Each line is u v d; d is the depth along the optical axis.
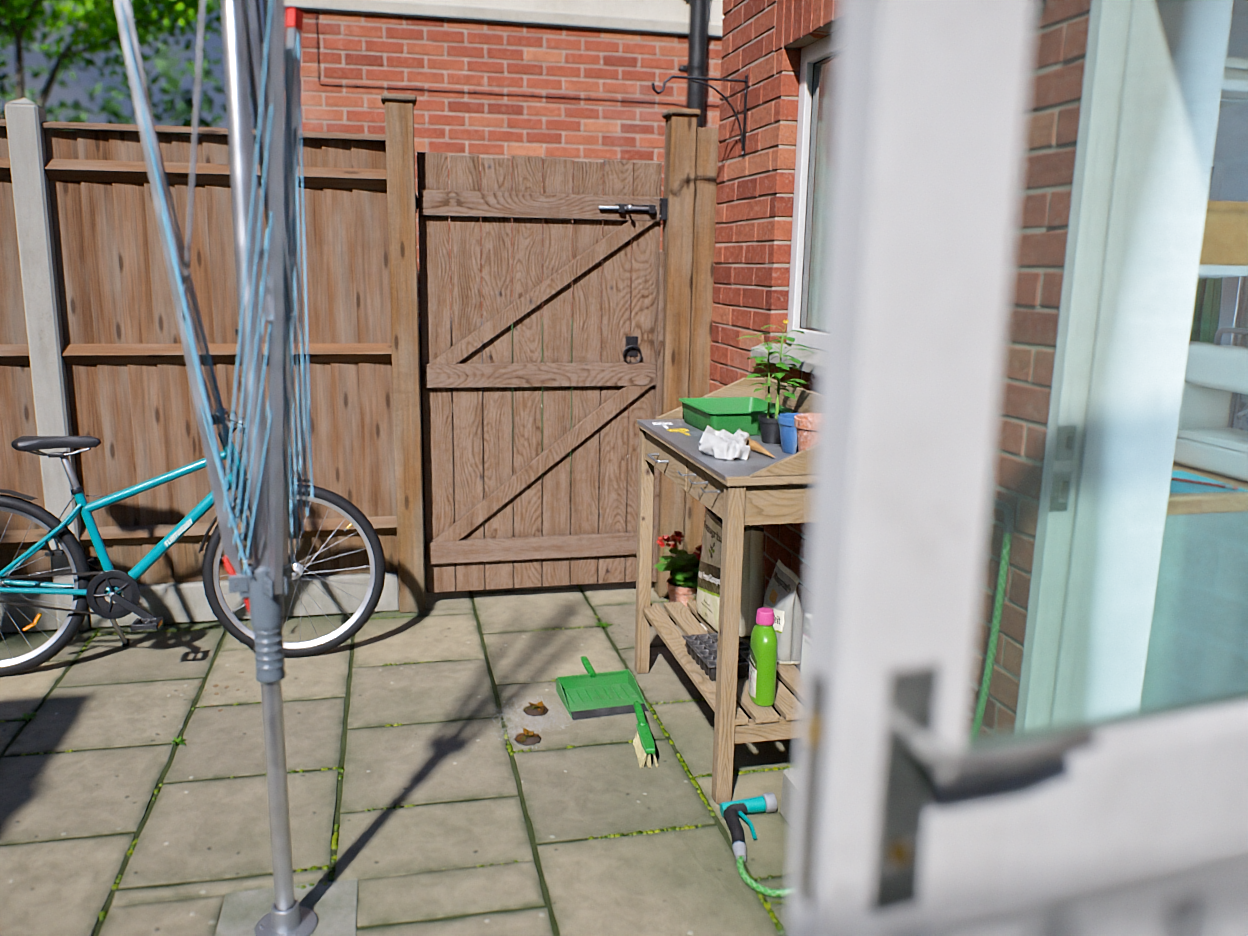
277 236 1.647
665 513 4.011
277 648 1.890
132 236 3.426
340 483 3.753
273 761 1.936
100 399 3.505
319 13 5.375
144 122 1.666
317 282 3.591
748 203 3.443
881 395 0.635
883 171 0.603
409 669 3.329
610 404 3.934
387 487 3.802
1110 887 0.799
